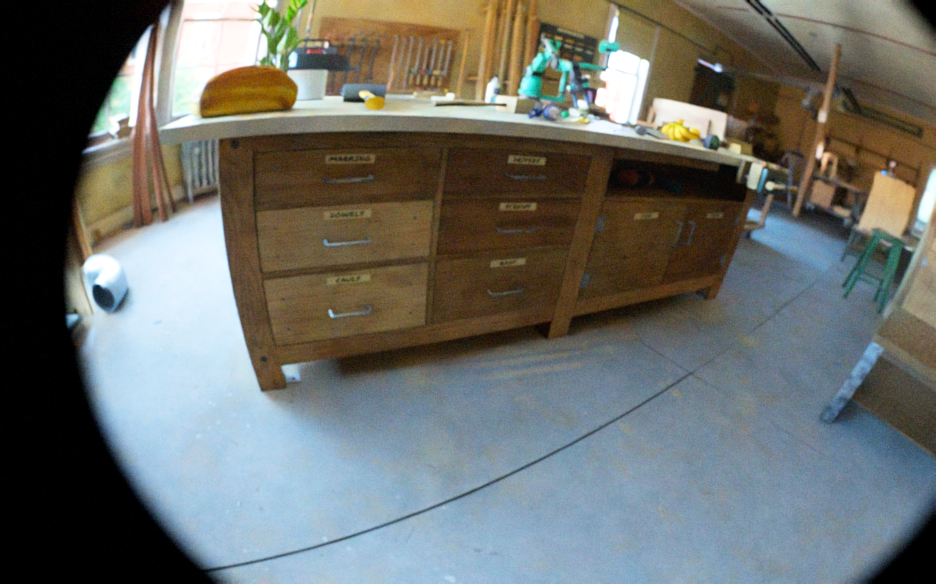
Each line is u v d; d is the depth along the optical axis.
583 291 1.565
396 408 1.119
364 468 0.889
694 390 1.422
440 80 3.652
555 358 1.496
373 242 1.026
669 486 0.988
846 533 0.767
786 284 2.658
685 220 1.698
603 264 1.549
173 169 2.169
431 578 0.639
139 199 1.730
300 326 1.012
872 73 4.847
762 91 7.978
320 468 0.846
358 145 0.879
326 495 0.776
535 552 0.754
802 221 5.367
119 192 1.655
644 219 1.550
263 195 0.802
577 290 1.542
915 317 1.349
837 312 2.345
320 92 1.227
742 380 1.513
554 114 1.108
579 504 0.908
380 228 1.018
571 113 1.936
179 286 1.376
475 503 0.866
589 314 1.838
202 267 1.566
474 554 0.724
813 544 0.753
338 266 1.001
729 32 6.085
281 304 0.952
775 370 1.607
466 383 1.287
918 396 1.212
